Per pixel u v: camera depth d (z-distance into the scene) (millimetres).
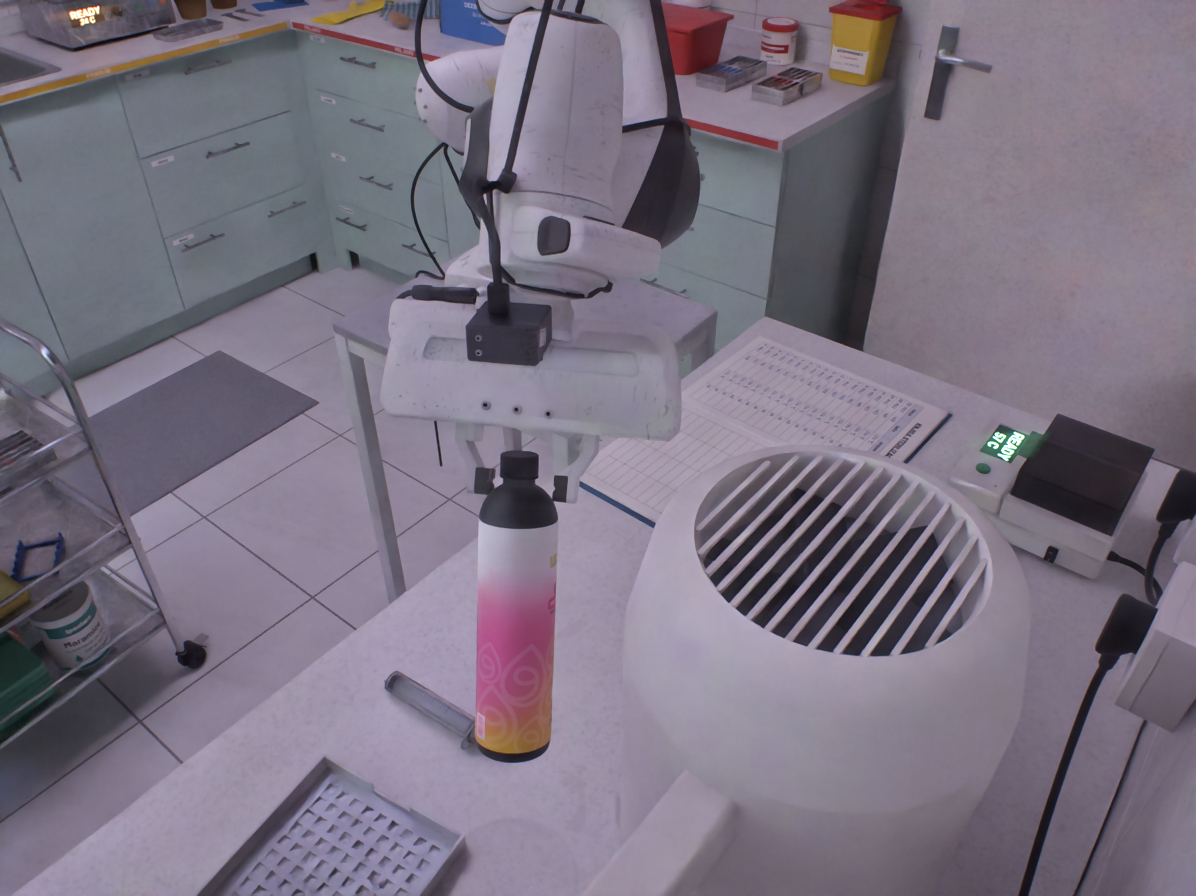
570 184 583
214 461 2580
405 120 2842
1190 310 2045
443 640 930
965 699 433
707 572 479
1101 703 867
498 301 537
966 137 2152
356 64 2856
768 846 484
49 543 1768
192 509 2433
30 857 1678
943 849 516
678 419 595
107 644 1812
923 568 481
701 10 2451
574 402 602
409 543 2333
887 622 452
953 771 452
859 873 492
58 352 2769
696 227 2347
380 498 1590
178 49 2655
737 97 2262
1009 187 2150
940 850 512
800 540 523
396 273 3378
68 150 2564
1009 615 460
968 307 2362
